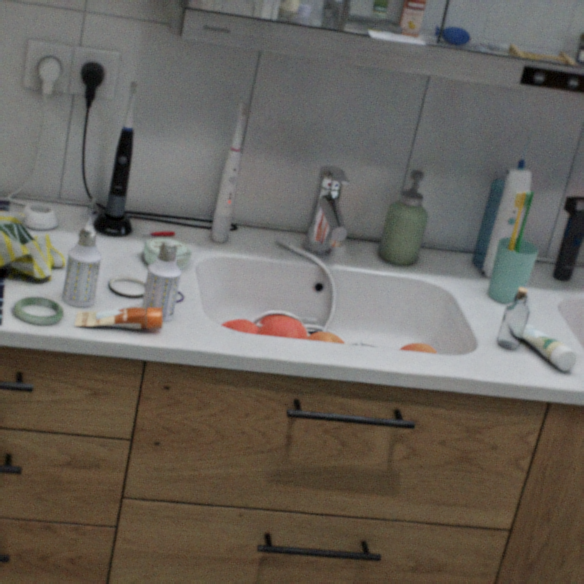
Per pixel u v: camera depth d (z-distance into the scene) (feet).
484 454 8.022
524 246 8.733
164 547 8.007
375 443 7.899
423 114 8.851
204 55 8.516
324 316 8.733
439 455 7.986
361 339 8.747
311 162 8.888
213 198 8.904
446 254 9.177
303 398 7.721
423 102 8.821
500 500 8.167
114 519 7.887
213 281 8.544
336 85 8.700
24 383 7.334
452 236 9.226
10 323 7.351
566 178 9.158
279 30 8.015
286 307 8.684
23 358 7.407
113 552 7.989
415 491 8.066
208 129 8.712
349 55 8.128
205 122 8.691
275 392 7.683
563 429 8.020
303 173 8.912
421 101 8.814
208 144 8.752
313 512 8.037
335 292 8.690
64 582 8.018
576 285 9.129
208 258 8.493
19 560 7.919
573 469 8.143
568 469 8.138
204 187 8.866
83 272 7.548
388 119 8.835
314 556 8.164
